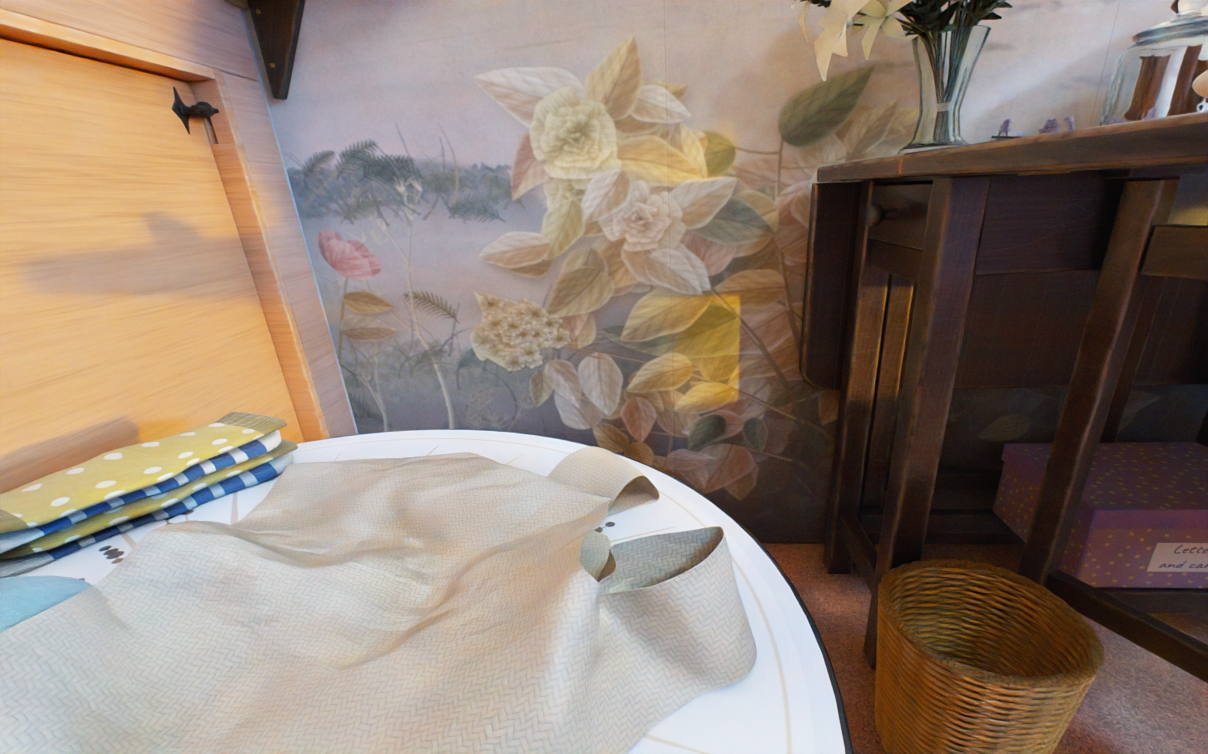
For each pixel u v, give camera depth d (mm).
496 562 316
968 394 914
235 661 279
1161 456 795
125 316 620
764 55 747
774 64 751
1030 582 623
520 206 847
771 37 739
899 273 665
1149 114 621
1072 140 295
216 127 741
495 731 214
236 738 238
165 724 248
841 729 240
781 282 864
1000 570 646
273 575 310
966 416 929
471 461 435
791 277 860
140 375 636
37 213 535
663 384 945
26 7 503
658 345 918
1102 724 681
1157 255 514
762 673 270
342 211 869
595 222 848
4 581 262
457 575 339
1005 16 712
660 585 261
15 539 365
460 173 834
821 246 804
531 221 854
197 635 288
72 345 563
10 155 515
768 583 331
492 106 795
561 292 895
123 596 295
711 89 767
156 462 434
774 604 314
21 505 379
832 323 847
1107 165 275
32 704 219
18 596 254
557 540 312
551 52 764
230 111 740
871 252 750
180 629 290
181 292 694
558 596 246
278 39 768
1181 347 824
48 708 222
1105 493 711
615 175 820
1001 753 552
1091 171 530
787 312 882
